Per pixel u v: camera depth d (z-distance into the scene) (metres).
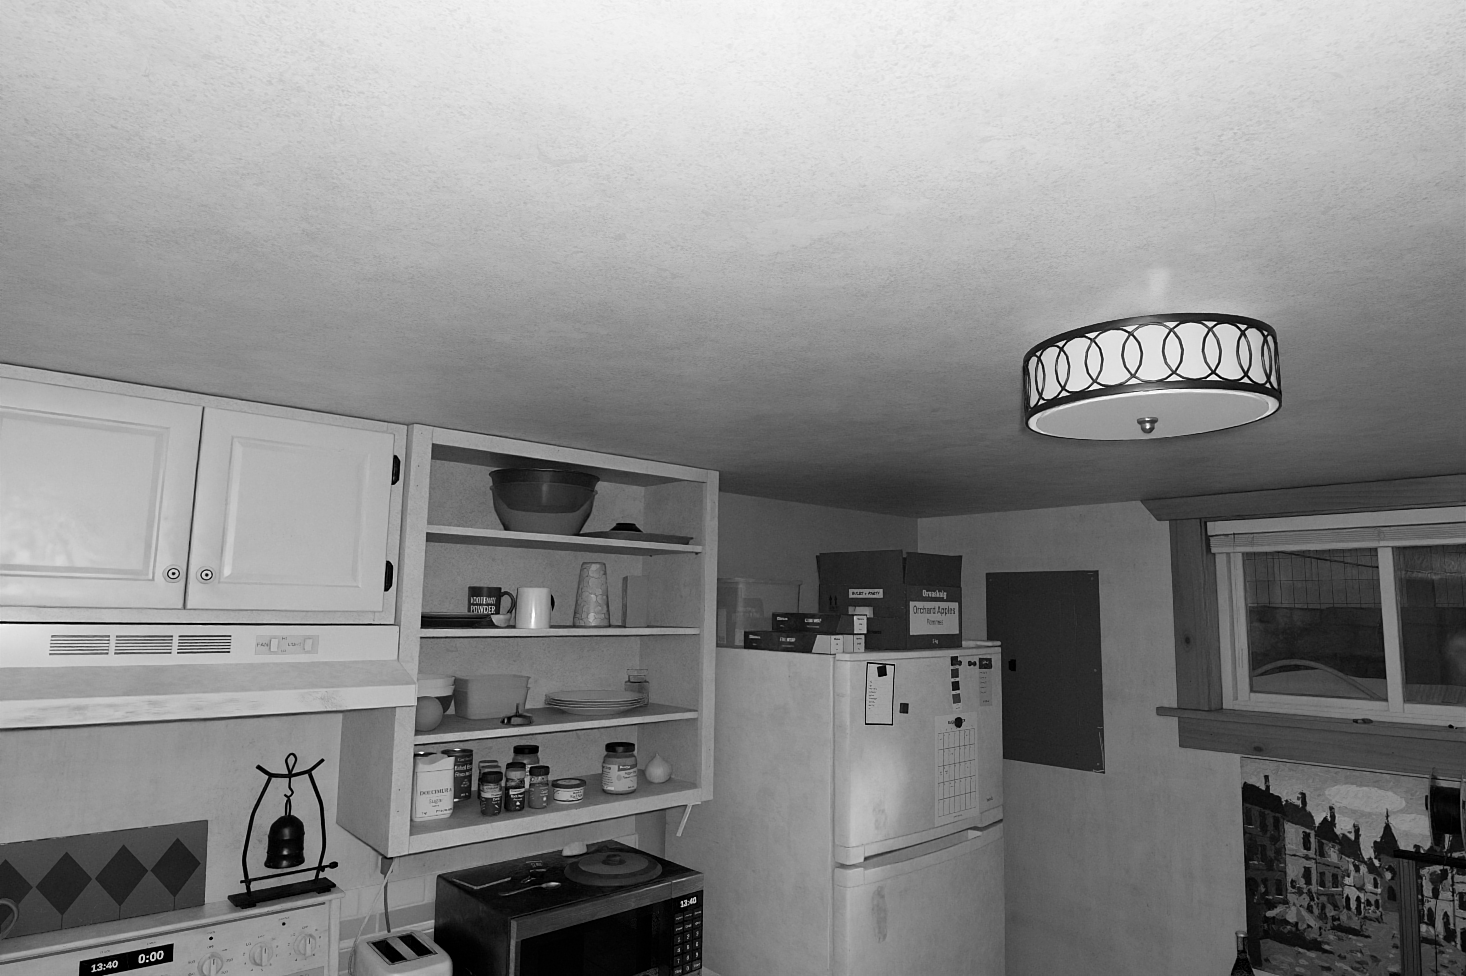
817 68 0.578
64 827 1.554
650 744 2.403
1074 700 2.910
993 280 0.950
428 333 1.170
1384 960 2.180
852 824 1.979
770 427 1.757
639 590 2.200
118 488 1.406
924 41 0.547
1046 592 3.033
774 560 2.906
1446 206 0.744
